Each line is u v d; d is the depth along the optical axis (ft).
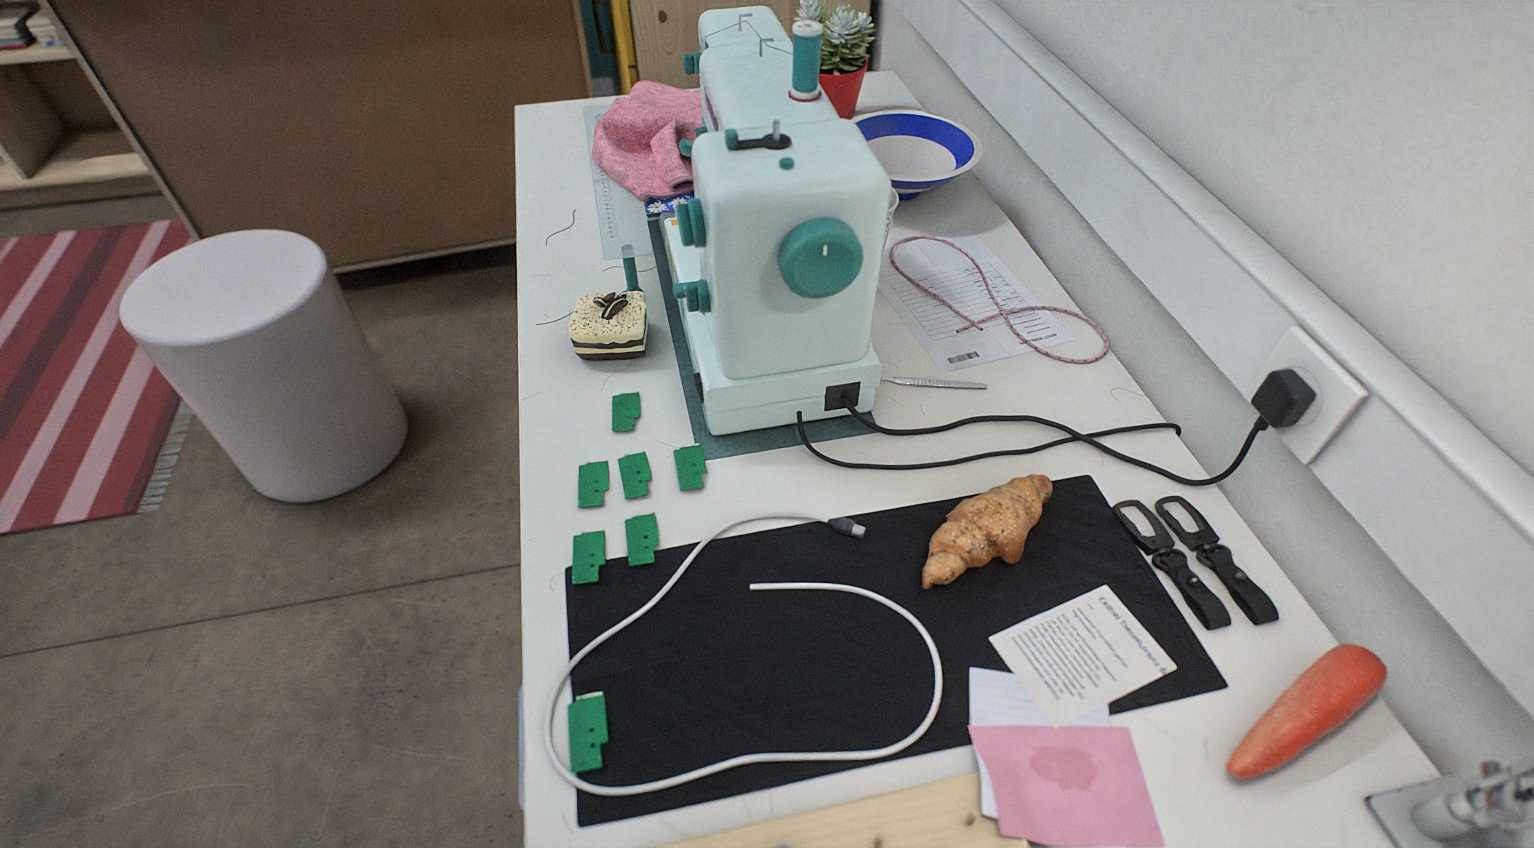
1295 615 2.103
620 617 2.093
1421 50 1.776
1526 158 1.609
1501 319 1.706
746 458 2.472
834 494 2.376
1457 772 1.982
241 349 4.379
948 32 3.776
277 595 4.898
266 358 4.492
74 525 5.259
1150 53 2.631
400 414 5.704
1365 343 1.979
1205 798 1.791
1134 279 2.910
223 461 5.634
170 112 5.426
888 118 3.559
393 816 4.032
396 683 4.511
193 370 4.414
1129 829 1.743
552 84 6.060
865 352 2.379
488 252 7.360
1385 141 1.892
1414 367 1.916
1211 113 2.413
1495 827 1.727
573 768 1.816
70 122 8.257
